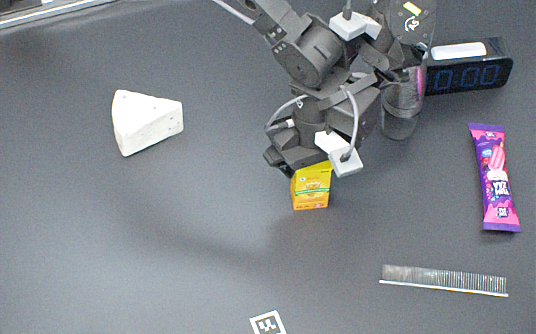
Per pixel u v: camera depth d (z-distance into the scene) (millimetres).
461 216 1762
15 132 1843
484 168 1776
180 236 1739
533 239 1740
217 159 1817
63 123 1854
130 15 1982
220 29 1966
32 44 1945
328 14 1987
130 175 1799
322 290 1690
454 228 1750
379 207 1770
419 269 1710
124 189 1785
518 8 2000
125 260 1715
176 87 1896
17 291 1684
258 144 1834
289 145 1642
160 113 1782
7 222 1750
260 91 1892
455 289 1686
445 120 1863
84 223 1750
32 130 1846
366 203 1774
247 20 1539
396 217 1760
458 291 1687
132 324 1656
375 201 1776
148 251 1724
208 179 1796
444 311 1672
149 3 1998
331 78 1577
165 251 1724
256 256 1721
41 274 1700
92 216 1757
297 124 1626
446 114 1870
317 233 1744
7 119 1858
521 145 1837
